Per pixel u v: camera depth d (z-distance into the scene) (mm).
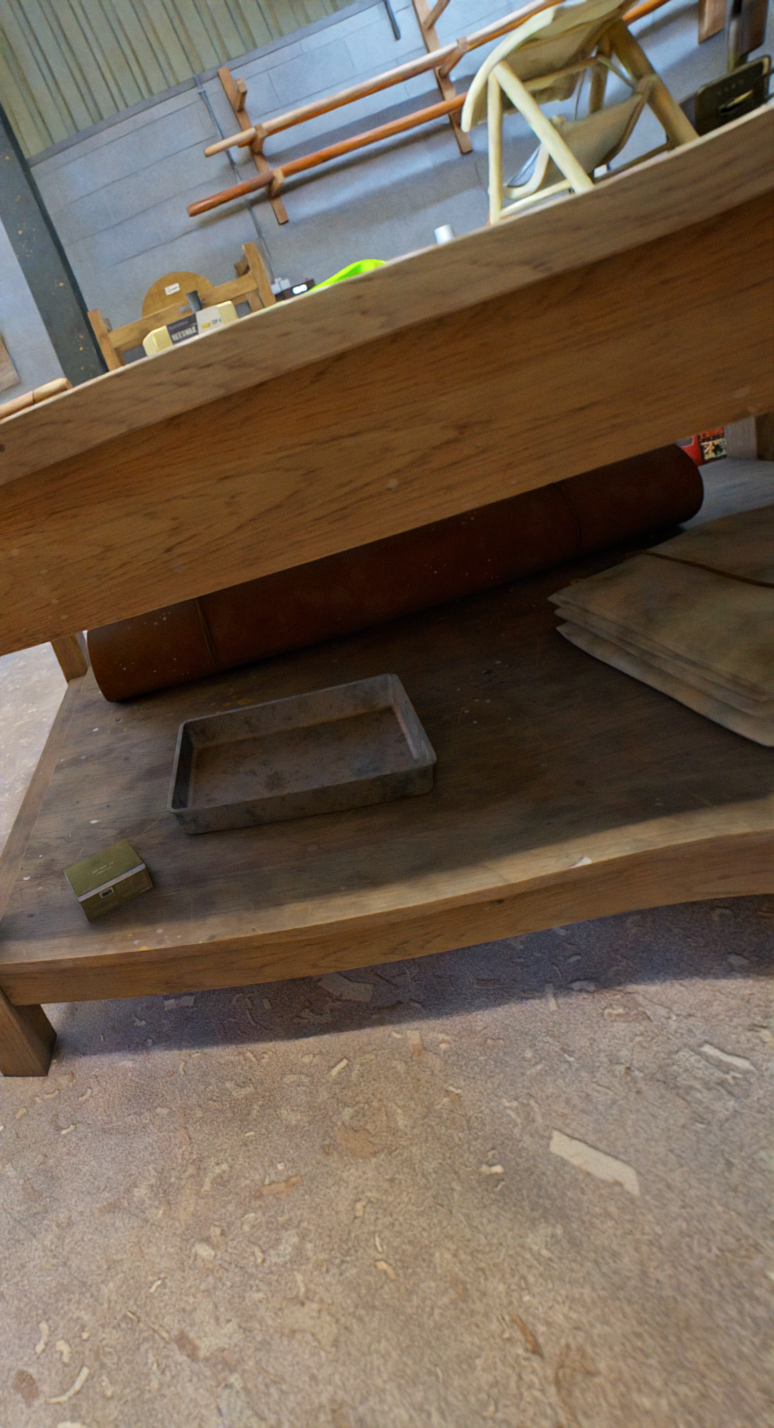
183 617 1168
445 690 839
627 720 609
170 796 827
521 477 417
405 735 790
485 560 967
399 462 441
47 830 960
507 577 981
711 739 528
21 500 534
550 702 705
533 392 395
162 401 428
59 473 517
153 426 484
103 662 1210
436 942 567
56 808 1009
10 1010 754
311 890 632
